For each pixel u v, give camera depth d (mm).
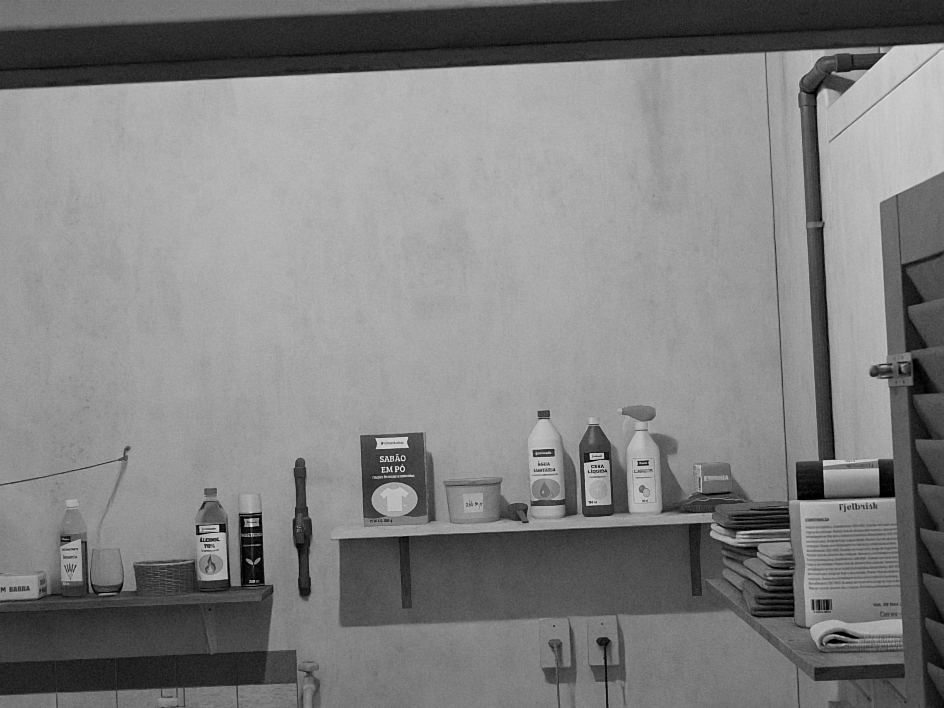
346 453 4186
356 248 4204
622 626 4159
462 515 4016
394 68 1151
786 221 4020
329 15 1042
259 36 1090
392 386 4190
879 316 3088
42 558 4191
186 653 4176
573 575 4165
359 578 4175
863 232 3189
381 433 4186
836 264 3455
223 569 4053
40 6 1043
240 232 4210
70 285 4214
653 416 4063
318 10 1040
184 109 4224
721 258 4186
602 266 4191
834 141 3418
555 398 4181
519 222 4198
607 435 4176
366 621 4171
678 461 4170
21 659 4183
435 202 4204
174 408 4198
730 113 4198
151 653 4178
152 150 4222
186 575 4046
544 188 4200
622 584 4162
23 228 4221
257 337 4201
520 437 4180
